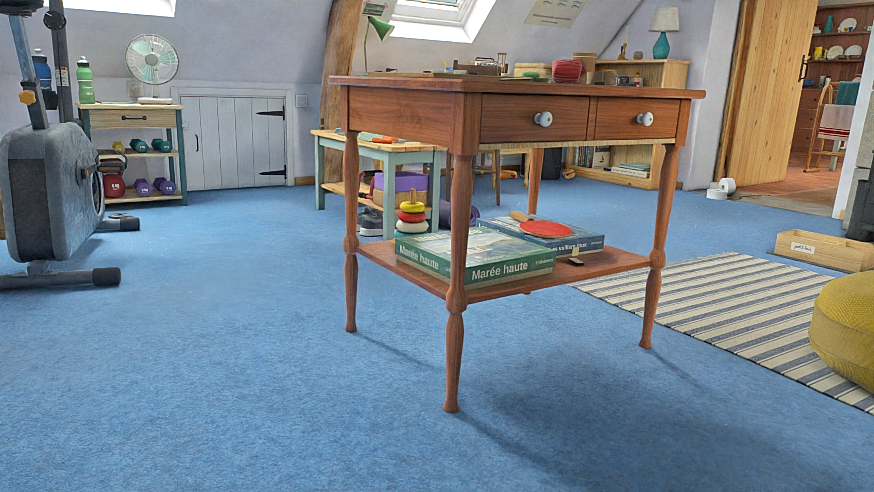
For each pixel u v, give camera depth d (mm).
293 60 3865
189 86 3680
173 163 3614
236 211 3332
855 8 7894
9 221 1991
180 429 1270
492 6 4161
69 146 2164
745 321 1981
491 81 1179
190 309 1920
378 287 2192
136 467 1143
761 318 2013
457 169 1234
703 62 4393
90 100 3051
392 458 1200
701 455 1250
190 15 3306
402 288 2192
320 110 3951
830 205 4238
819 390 1537
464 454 1222
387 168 2714
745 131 4747
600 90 1351
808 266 2682
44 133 2062
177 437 1242
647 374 1598
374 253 1658
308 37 3756
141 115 3190
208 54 3569
